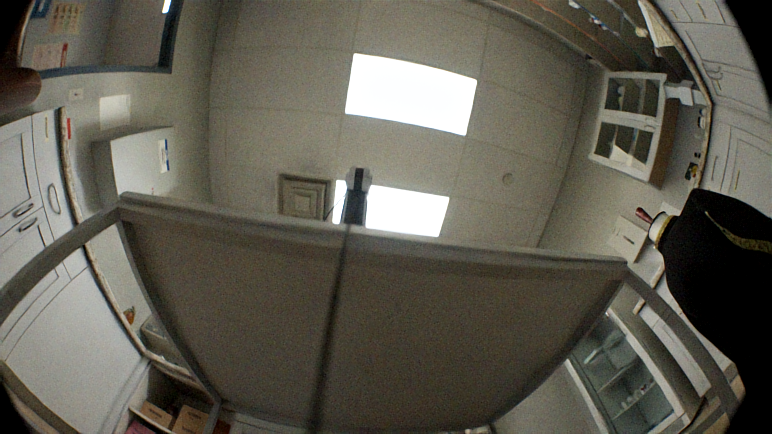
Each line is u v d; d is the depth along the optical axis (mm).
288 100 1969
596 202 1796
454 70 1872
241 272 421
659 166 951
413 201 2413
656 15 218
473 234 2593
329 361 545
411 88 1951
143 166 1050
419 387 621
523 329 518
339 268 220
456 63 1845
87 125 650
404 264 374
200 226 341
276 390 643
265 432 828
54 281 353
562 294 473
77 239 209
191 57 1433
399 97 1986
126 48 1426
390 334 496
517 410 1429
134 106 1015
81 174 684
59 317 342
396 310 463
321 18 1652
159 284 446
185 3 1039
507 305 472
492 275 390
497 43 1735
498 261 388
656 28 308
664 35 290
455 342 520
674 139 840
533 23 1542
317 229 382
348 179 702
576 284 462
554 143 2137
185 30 1208
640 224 1241
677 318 222
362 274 422
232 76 1824
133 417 577
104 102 733
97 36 1050
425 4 1601
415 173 2293
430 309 464
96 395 412
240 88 1884
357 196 697
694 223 238
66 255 179
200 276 428
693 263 240
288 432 865
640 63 978
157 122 1304
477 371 597
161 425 651
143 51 1514
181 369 940
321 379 118
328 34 1724
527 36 1670
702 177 443
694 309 229
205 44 1539
